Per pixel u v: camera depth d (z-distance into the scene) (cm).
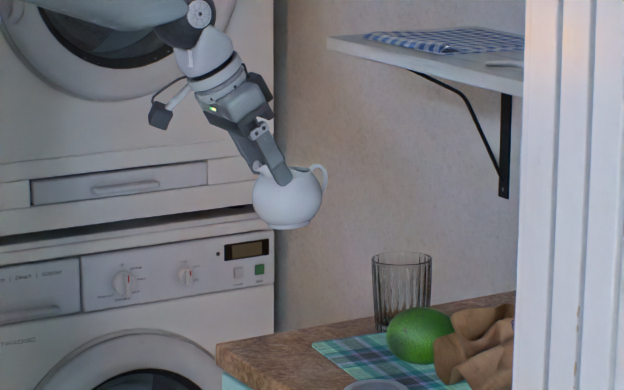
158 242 272.1
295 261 287.7
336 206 272.5
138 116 265.5
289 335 199.4
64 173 260.9
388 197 257.4
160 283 273.6
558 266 130.1
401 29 248.5
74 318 266.9
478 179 234.7
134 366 269.7
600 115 123.2
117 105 263.1
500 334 181.1
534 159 131.4
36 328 263.6
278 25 283.5
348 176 267.8
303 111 279.0
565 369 130.7
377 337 198.0
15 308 260.5
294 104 281.5
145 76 259.5
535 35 129.3
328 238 276.2
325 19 268.7
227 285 280.5
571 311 129.2
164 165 270.5
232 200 278.3
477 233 236.5
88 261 265.7
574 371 129.8
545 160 130.1
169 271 274.0
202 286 278.0
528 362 135.2
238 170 277.7
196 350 276.8
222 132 274.3
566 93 126.7
